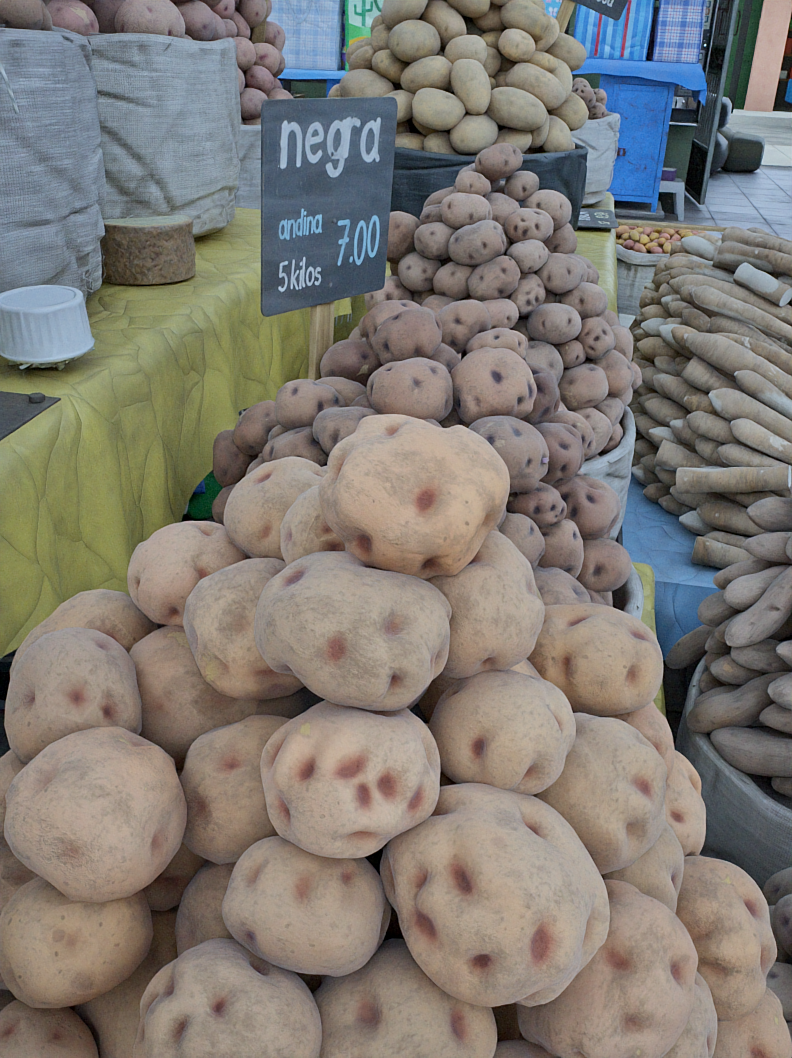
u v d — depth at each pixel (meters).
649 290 2.251
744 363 1.765
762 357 1.805
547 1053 0.448
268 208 0.947
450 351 0.996
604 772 0.472
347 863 0.417
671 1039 0.432
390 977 0.408
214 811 0.454
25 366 0.946
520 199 1.433
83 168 1.059
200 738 0.481
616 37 5.678
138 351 1.048
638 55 5.694
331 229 1.025
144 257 1.266
